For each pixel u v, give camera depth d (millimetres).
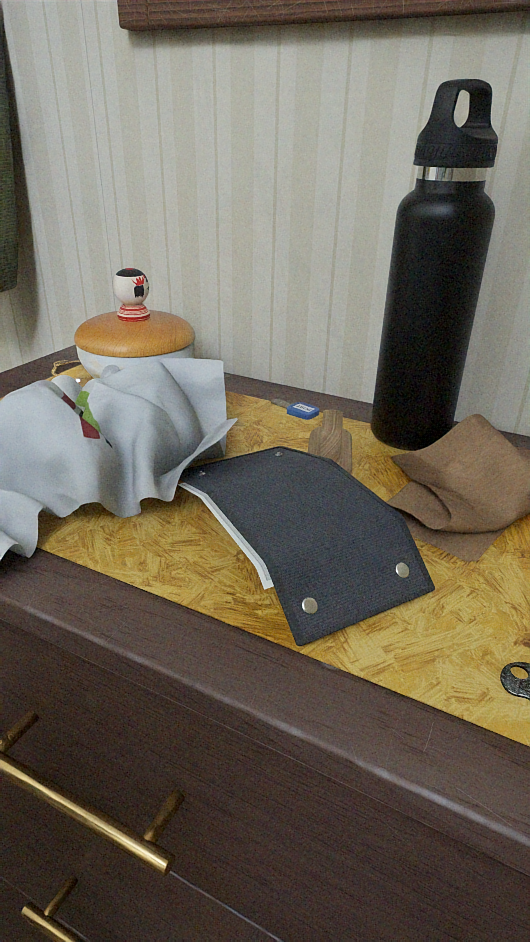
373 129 521
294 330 640
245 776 346
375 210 549
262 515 377
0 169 660
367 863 327
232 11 513
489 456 467
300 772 319
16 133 696
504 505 436
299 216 584
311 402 629
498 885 284
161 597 366
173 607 358
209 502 390
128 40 587
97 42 603
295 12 491
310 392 653
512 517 427
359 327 605
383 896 333
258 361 678
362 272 579
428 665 322
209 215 628
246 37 537
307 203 575
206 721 340
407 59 488
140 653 327
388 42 489
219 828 387
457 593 372
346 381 638
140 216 667
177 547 406
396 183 531
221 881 419
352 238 569
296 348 648
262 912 410
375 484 484
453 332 475
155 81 592
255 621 347
